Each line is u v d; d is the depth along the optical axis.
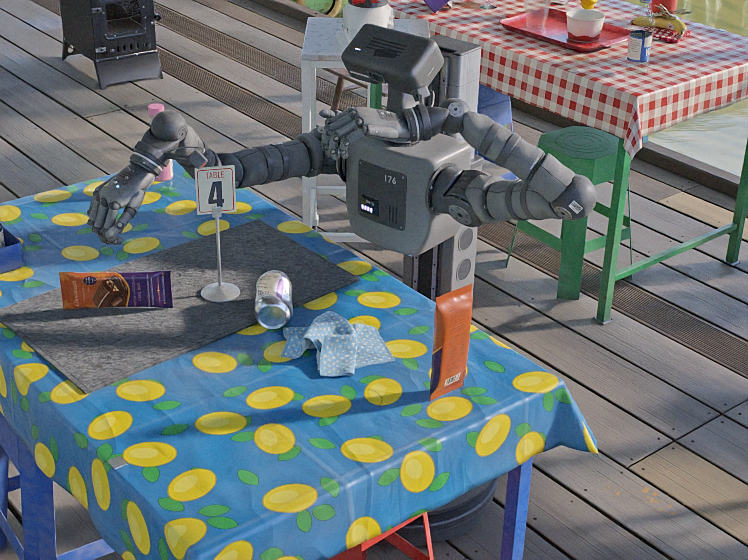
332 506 1.727
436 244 2.445
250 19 6.356
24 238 2.412
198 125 4.990
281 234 2.442
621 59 3.509
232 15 6.416
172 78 5.503
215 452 1.798
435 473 1.848
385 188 2.379
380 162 2.364
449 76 2.395
